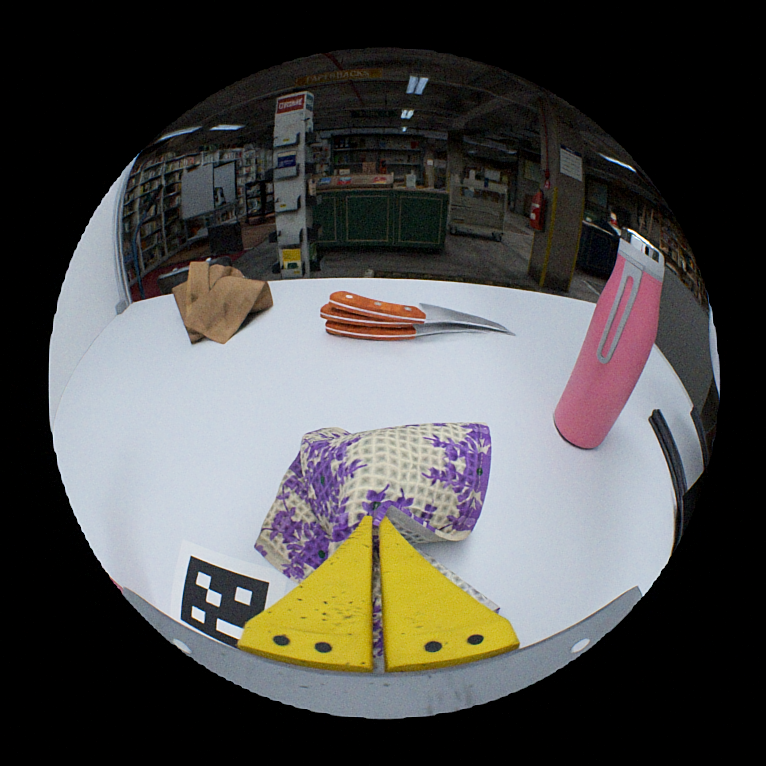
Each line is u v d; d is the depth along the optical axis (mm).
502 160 13462
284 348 386
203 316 376
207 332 393
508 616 147
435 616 64
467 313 437
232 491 226
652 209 3218
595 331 211
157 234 3796
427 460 181
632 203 4417
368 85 3284
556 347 405
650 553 142
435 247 3351
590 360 222
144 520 183
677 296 694
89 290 376
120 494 195
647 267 142
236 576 168
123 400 299
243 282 401
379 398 318
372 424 291
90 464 206
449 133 6232
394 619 65
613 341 189
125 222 2805
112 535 151
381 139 4601
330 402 312
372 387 331
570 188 2106
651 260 135
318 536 198
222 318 398
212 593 151
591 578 154
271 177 1568
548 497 224
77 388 310
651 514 181
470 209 7450
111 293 487
